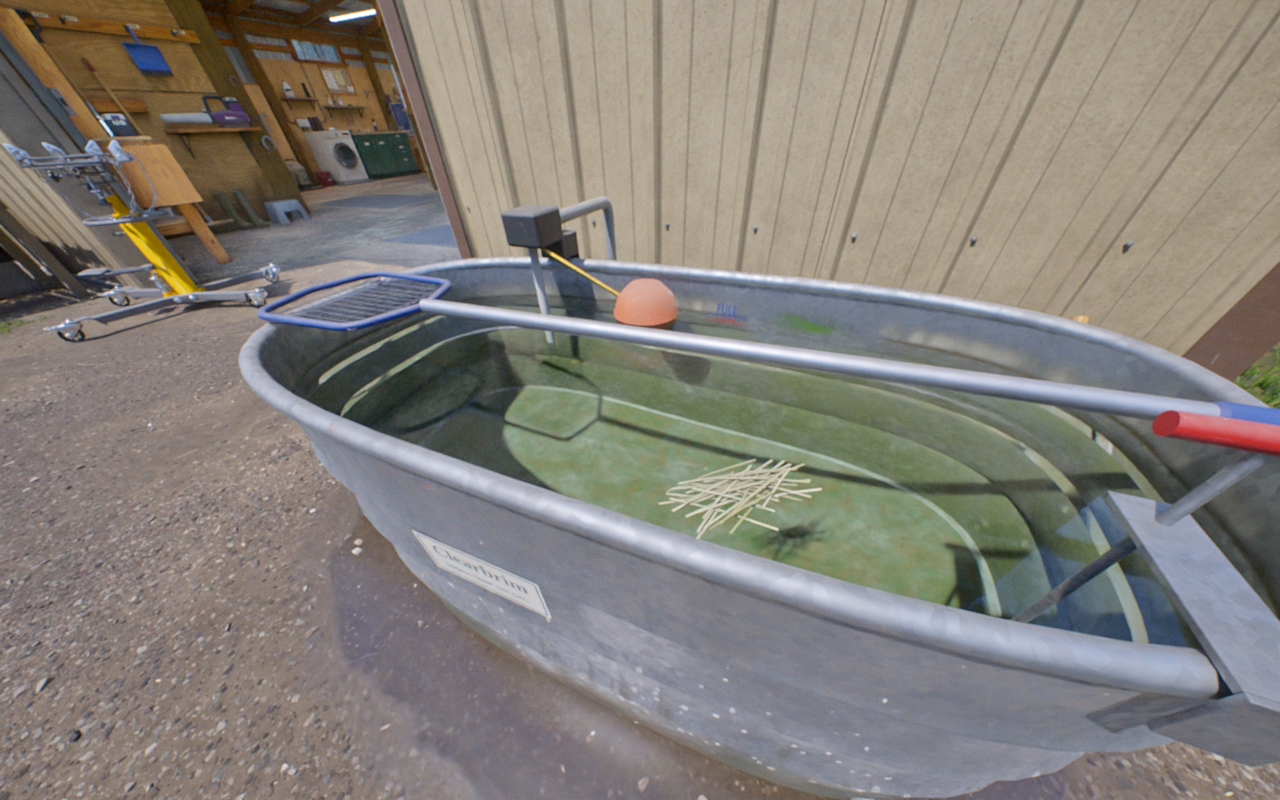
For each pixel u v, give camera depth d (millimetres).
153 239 2152
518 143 1017
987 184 705
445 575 559
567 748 637
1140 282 717
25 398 1589
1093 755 609
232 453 1268
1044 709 258
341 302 677
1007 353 558
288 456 1249
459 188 1169
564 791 596
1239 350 704
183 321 2213
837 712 346
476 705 688
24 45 2235
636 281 678
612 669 516
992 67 631
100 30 3402
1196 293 697
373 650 767
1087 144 643
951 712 289
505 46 890
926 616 212
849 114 734
